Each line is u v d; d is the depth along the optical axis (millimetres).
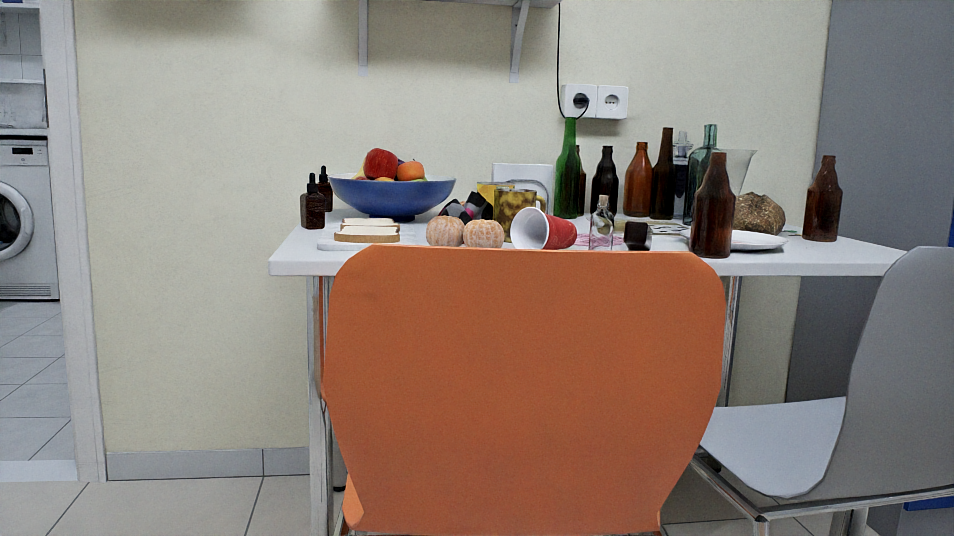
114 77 1561
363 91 1652
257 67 1605
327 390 655
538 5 1646
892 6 1562
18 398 2227
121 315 1665
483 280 619
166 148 1608
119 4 1534
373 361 644
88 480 1719
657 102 1768
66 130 1556
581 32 1704
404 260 613
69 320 1638
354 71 1640
